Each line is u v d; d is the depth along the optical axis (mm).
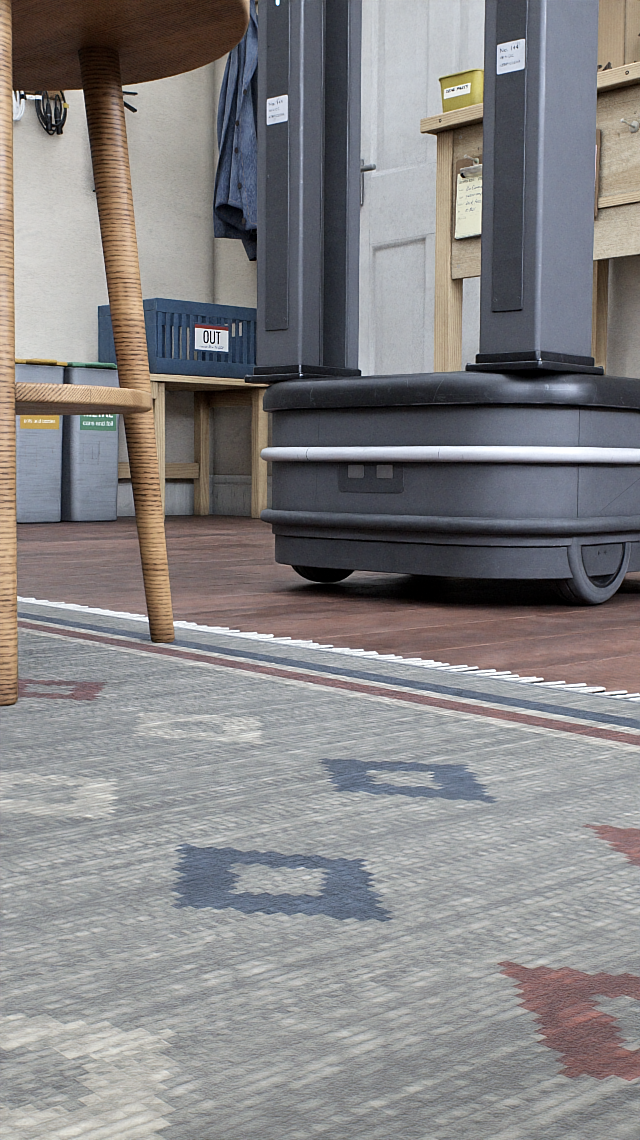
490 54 1515
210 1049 368
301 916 477
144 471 1178
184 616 1465
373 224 3905
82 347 4176
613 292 3285
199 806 630
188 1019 388
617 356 3284
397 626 1388
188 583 1874
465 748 764
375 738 791
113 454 3873
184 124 4373
